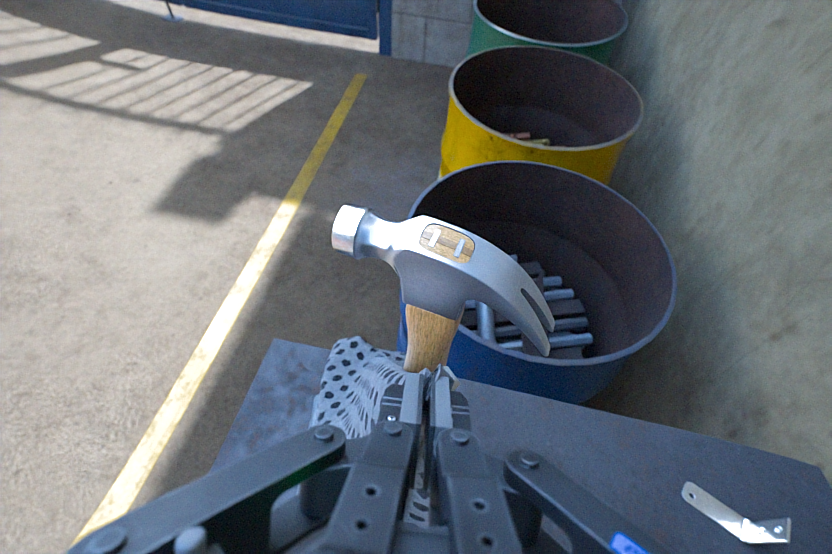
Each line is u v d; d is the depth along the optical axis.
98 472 1.015
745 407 0.677
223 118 1.851
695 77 1.057
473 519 0.088
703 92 1.002
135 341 1.212
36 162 1.623
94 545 0.081
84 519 0.964
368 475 0.097
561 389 0.687
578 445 0.478
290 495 0.435
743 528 0.440
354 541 0.080
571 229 0.946
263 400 0.491
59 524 0.960
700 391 0.785
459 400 0.154
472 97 1.232
